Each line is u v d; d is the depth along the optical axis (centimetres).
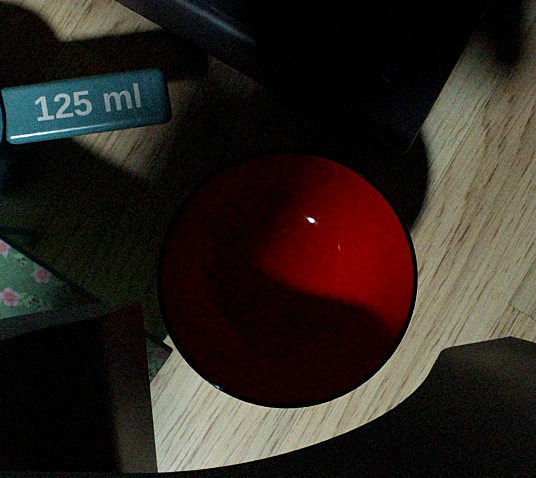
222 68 29.0
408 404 5.7
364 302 26.7
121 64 28.6
